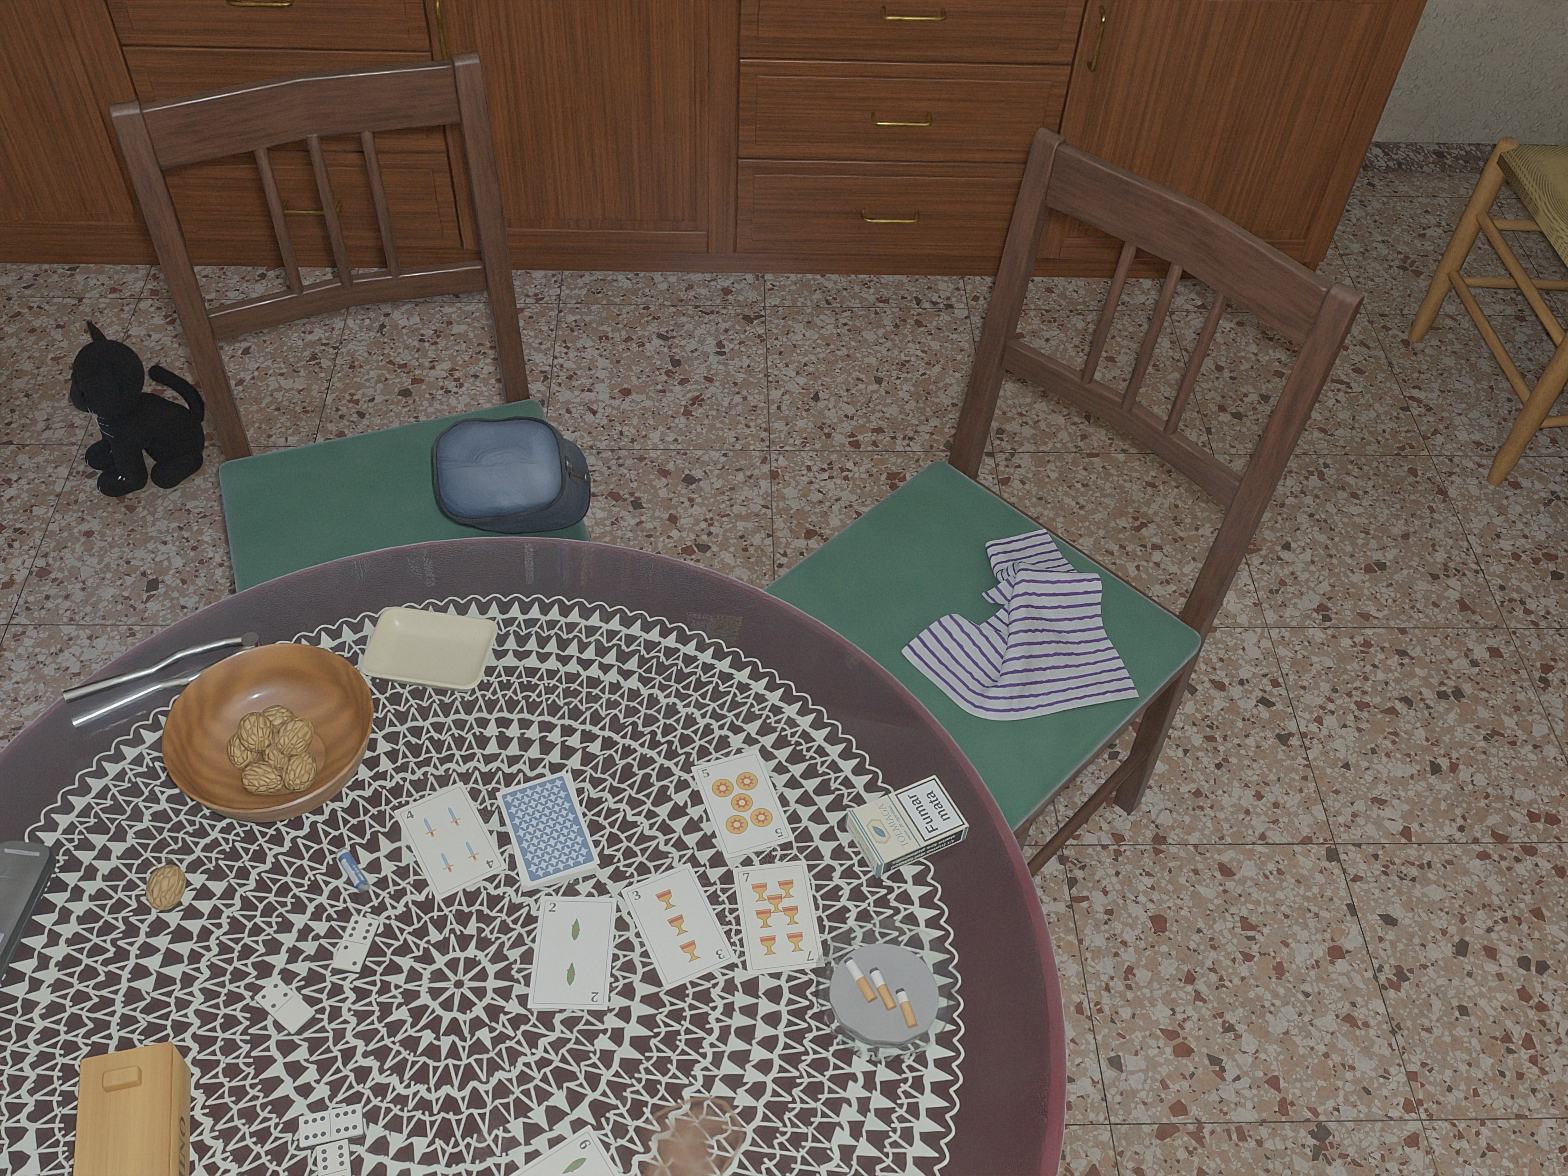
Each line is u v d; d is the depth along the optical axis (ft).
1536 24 9.754
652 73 8.247
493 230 5.913
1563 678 7.611
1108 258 9.316
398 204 8.844
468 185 8.770
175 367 8.745
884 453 8.501
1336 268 9.809
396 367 8.819
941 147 8.644
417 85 5.443
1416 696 7.499
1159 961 6.488
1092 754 5.425
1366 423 8.825
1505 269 9.873
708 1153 3.450
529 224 9.024
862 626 5.687
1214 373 9.069
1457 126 10.336
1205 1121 6.031
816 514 8.166
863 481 8.347
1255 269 4.927
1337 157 8.806
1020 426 8.692
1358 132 8.658
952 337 9.197
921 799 4.024
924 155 8.697
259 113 5.343
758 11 7.967
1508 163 8.203
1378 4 8.049
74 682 7.238
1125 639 5.695
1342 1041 6.278
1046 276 9.617
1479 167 10.565
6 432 8.340
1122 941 6.544
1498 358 8.396
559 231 9.043
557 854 3.912
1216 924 6.617
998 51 8.194
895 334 9.194
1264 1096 6.109
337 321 9.072
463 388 8.722
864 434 8.597
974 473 6.380
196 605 7.580
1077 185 5.259
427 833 3.976
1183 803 7.027
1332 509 8.345
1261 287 4.944
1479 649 7.716
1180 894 6.709
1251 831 6.940
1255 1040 6.266
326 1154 3.392
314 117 5.442
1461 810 7.061
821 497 8.253
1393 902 6.723
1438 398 8.997
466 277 6.061
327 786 3.833
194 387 8.258
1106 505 8.297
